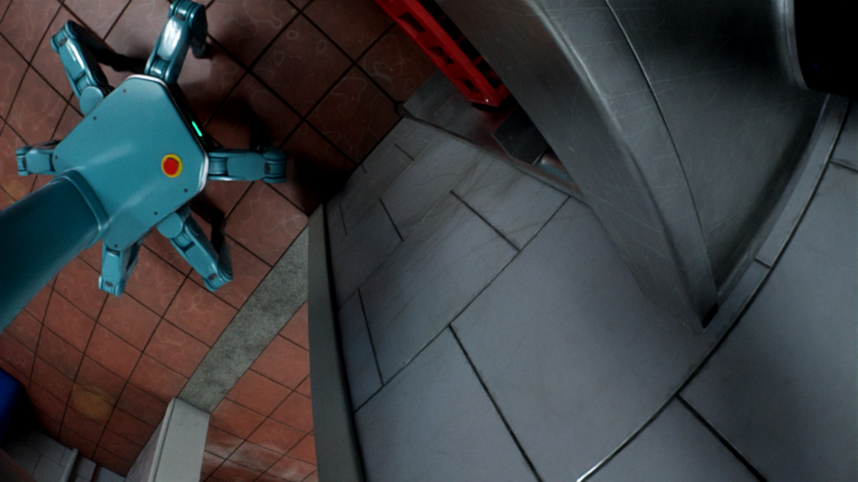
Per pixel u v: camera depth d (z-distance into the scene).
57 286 0.793
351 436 0.333
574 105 0.108
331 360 0.445
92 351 0.908
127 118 0.534
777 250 0.165
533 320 0.287
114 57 0.618
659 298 0.198
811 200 0.158
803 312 0.135
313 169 0.955
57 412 0.923
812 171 0.164
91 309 0.863
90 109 0.509
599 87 0.093
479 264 0.380
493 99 0.449
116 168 0.559
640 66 0.095
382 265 0.534
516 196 0.405
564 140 0.139
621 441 0.178
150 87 0.531
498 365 0.283
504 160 0.418
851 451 0.075
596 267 0.273
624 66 0.093
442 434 0.275
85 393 0.947
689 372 0.173
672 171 0.115
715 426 0.143
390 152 0.854
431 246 0.470
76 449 1.006
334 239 0.760
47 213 0.412
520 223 0.373
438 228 0.485
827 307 0.123
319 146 0.937
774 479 0.100
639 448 0.167
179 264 0.924
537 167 0.346
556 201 0.353
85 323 0.869
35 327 0.795
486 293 0.347
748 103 0.132
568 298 0.275
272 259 1.013
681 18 0.102
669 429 0.161
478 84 0.437
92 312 0.868
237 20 0.744
